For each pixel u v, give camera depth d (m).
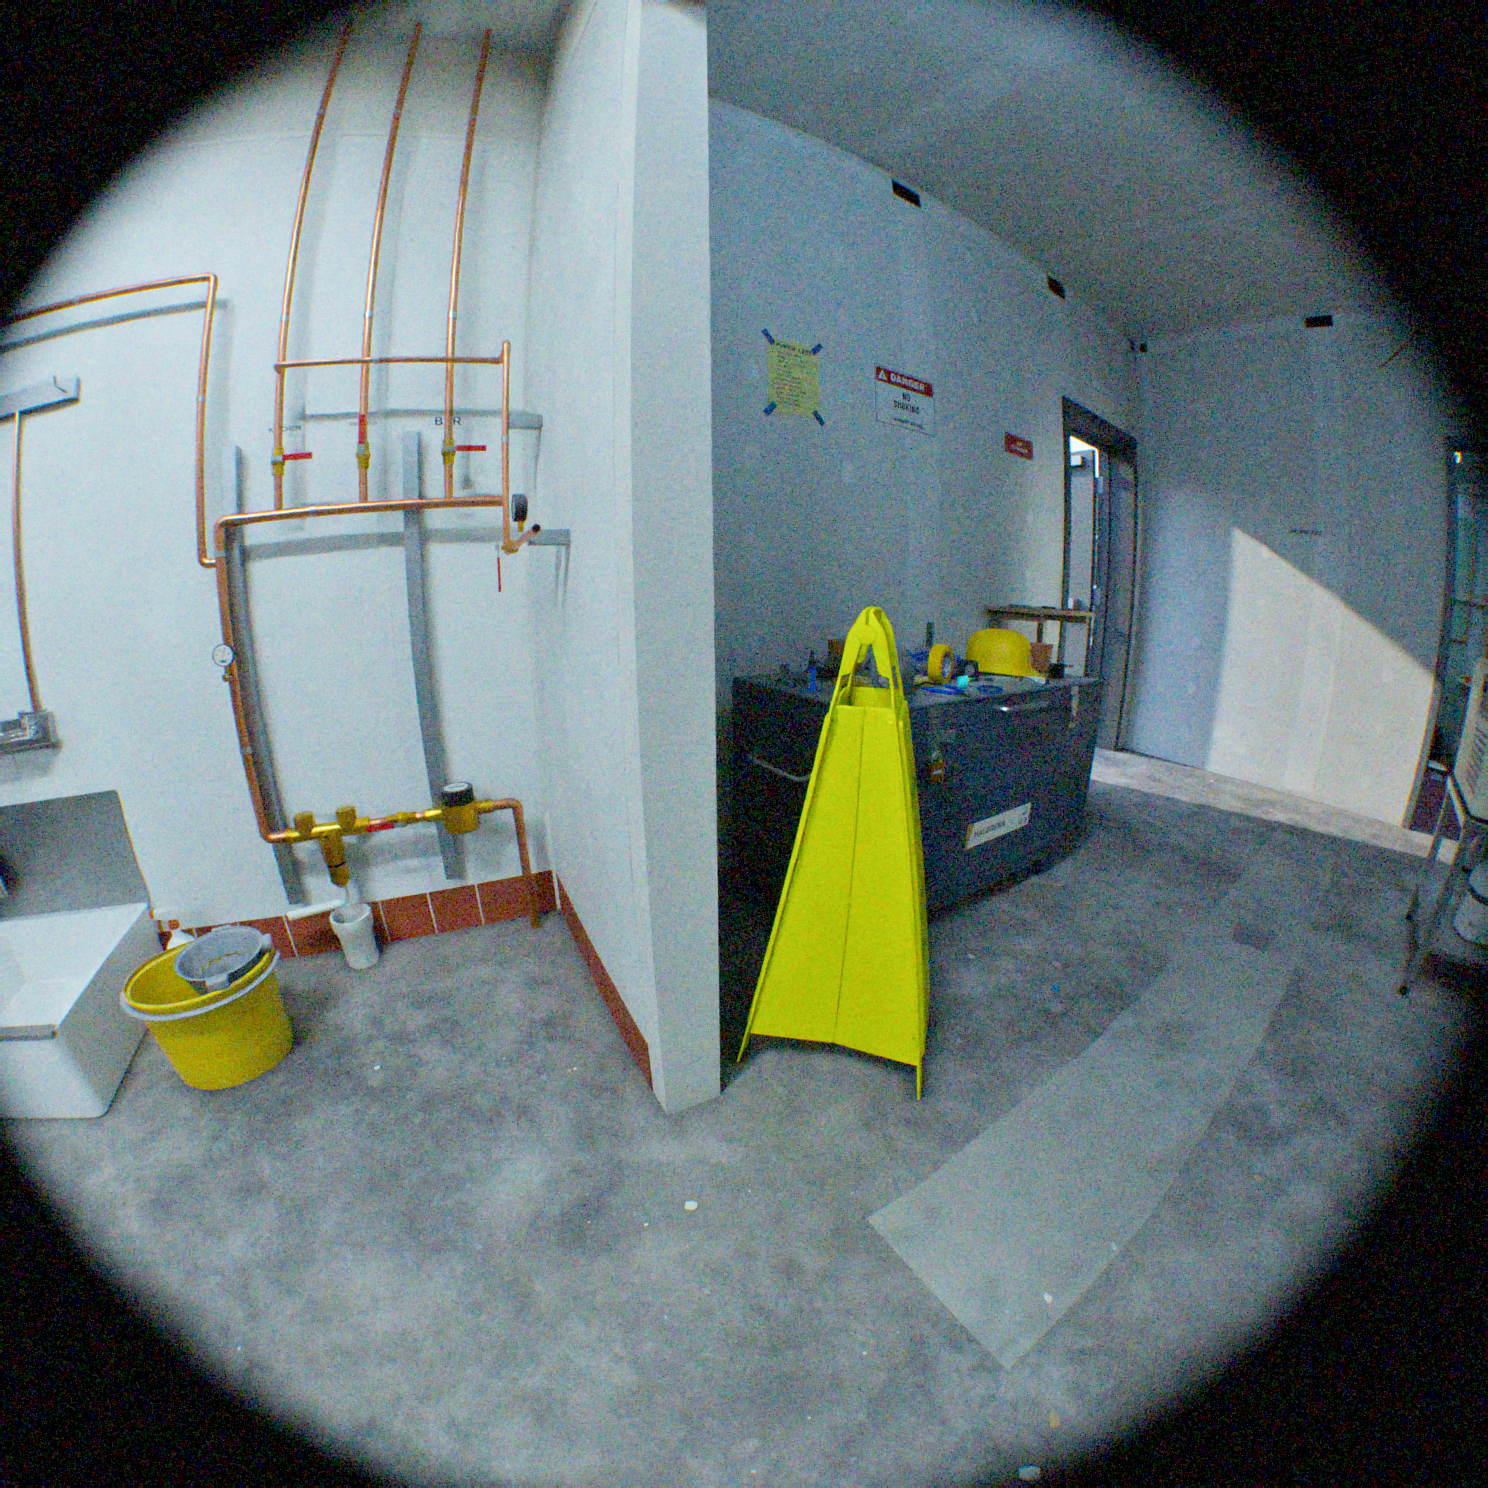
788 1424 0.417
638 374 0.664
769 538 1.813
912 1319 0.551
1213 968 1.206
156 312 0.821
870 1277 0.630
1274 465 2.179
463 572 1.406
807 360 1.721
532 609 1.487
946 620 2.286
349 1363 0.423
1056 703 1.621
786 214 1.543
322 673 1.285
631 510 0.709
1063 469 2.515
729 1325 0.569
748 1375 0.491
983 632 1.869
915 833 0.943
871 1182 0.808
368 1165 0.781
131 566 0.972
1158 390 2.696
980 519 2.270
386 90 0.878
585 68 0.724
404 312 1.147
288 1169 0.725
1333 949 1.128
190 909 1.196
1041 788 1.681
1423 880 1.062
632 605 0.745
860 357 1.814
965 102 1.186
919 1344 0.510
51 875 0.954
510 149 1.109
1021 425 2.295
